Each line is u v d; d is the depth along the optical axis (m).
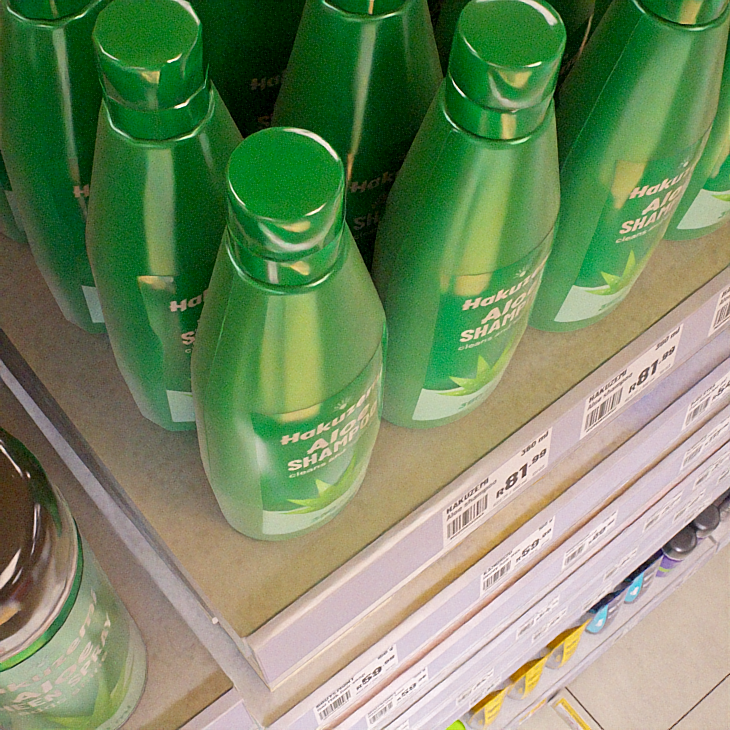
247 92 0.420
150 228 0.345
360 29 0.345
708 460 1.279
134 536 0.689
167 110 0.309
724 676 2.157
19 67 0.352
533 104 0.312
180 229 0.348
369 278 0.340
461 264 0.363
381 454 0.475
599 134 0.384
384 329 0.360
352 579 0.453
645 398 0.740
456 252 0.359
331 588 0.449
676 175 0.403
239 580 0.451
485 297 0.379
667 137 0.382
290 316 0.309
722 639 2.188
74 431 0.494
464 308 0.382
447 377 0.428
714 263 0.521
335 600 0.460
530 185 0.342
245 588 0.449
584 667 1.998
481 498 0.491
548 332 0.502
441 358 0.414
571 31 0.410
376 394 0.381
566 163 0.400
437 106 0.331
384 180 0.402
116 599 0.426
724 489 1.815
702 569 2.247
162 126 0.314
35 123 0.368
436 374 0.425
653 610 2.209
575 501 0.720
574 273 0.450
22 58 0.349
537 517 0.701
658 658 2.169
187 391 0.435
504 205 0.344
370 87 0.362
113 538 0.523
